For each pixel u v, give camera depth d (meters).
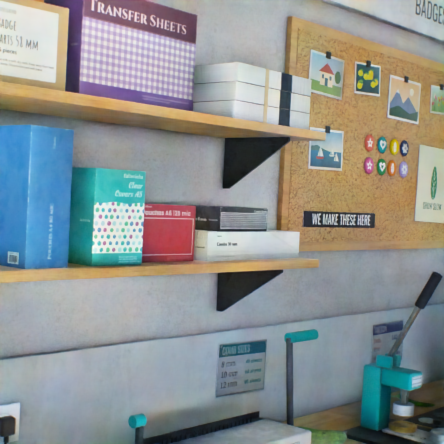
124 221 1.705
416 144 2.969
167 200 2.109
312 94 2.498
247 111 1.962
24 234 1.527
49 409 1.854
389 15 2.776
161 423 2.114
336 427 2.451
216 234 1.949
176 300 2.152
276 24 2.390
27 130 1.525
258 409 2.399
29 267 1.532
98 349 1.948
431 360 3.151
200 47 2.167
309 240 2.527
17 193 1.543
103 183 1.662
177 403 2.153
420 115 2.978
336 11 2.603
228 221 2.000
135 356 2.036
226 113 1.946
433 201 3.076
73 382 1.899
